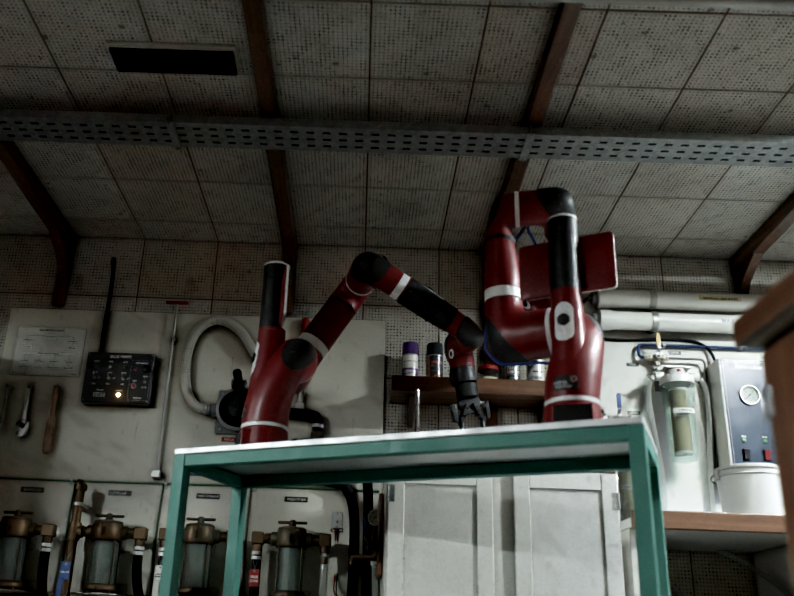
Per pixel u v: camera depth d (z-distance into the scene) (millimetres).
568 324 2101
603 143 2553
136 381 3170
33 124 2568
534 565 2432
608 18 2170
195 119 2535
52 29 2286
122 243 3440
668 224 3176
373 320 3312
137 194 3108
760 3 1991
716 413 3130
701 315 3234
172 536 2212
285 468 2425
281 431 2368
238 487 2541
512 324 2241
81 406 3181
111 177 3002
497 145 2584
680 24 2181
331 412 3179
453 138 2557
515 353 2240
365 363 3248
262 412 2359
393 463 2308
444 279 3391
